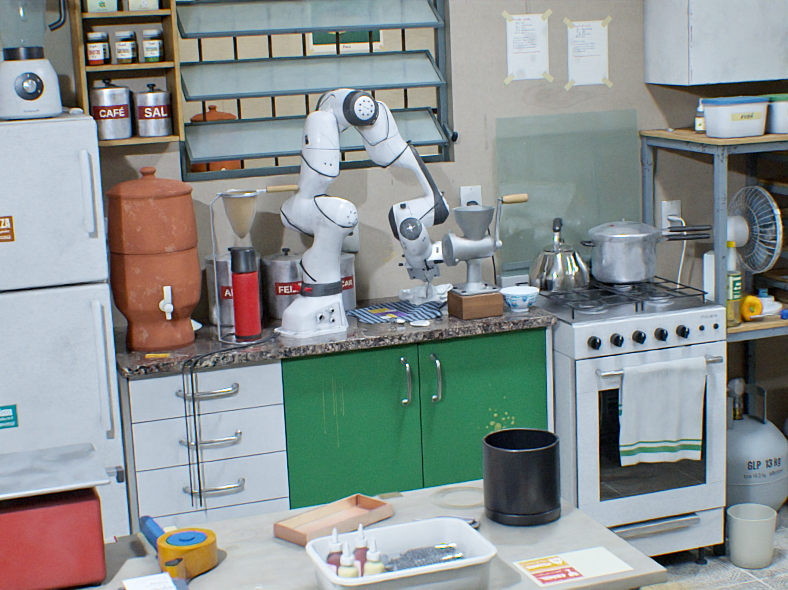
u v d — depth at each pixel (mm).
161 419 3908
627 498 4311
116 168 4230
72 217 3551
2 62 3572
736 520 4461
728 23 4503
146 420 3885
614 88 4742
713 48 4500
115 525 3723
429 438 4183
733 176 4955
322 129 4049
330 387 4051
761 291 4736
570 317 4264
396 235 4257
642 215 4839
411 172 4548
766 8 4541
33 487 2430
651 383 4197
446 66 4575
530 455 2689
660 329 4234
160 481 3928
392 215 4260
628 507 4318
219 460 3978
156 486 3926
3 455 2620
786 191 4784
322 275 4100
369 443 4121
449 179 4597
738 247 5011
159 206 3873
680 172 4881
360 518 2746
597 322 4196
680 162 4874
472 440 4232
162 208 3877
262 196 4396
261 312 4303
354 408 4087
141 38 4190
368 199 4515
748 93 4919
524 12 4587
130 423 3871
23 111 3551
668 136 4610
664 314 4268
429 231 4604
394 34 7741
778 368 5156
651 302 4414
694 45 4475
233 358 3897
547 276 4445
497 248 4243
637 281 4539
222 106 7489
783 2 4558
